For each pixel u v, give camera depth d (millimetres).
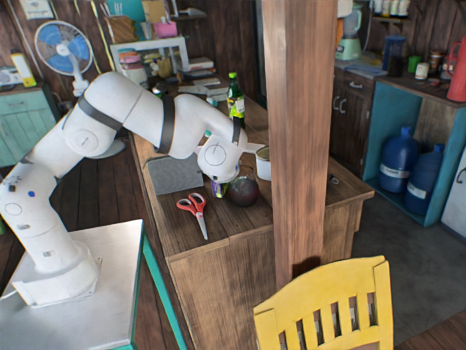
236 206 908
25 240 651
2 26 2784
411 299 1731
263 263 951
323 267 744
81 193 2734
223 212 888
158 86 1778
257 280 980
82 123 557
